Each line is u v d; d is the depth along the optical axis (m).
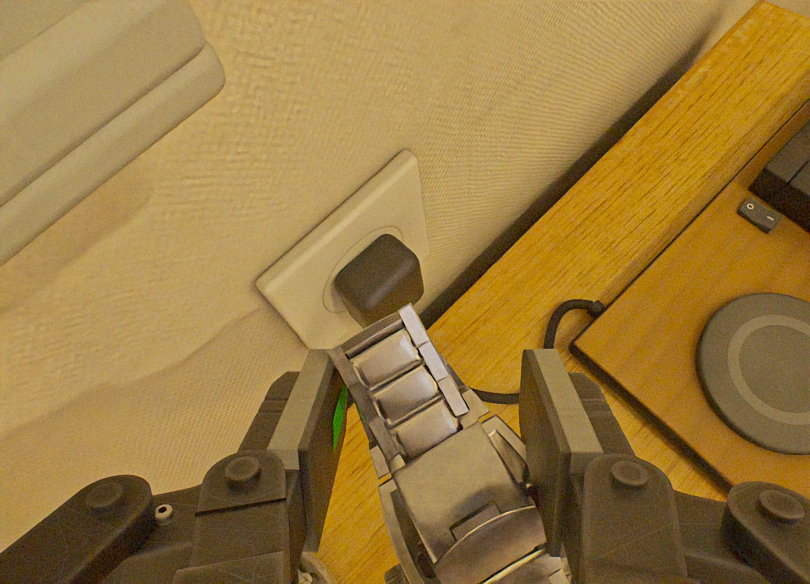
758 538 0.067
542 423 0.099
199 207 0.165
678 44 0.412
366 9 0.163
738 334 0.294
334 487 0.310
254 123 0.160
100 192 0.138
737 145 0.368
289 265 0.208
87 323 0.163
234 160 0.163
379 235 0.239
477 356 0.330
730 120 0.377
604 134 0.421
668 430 0.289
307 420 0.095
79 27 0.052
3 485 0.181
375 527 0.299
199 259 0.180
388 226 0.240
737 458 0.275
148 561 0.075
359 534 0.298
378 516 0.301
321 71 0.166
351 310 0.240
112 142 0.061
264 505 0.075
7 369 0.151
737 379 0.284
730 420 0.278
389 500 0.117
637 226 0.353
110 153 0.061
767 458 0.274
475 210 0.328
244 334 0.230
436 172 0.261
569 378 0.105
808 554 0.065
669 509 0.072
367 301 0.223
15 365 0.153
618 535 0.068
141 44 0.056
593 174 0.372
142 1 0.054
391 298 0.231
